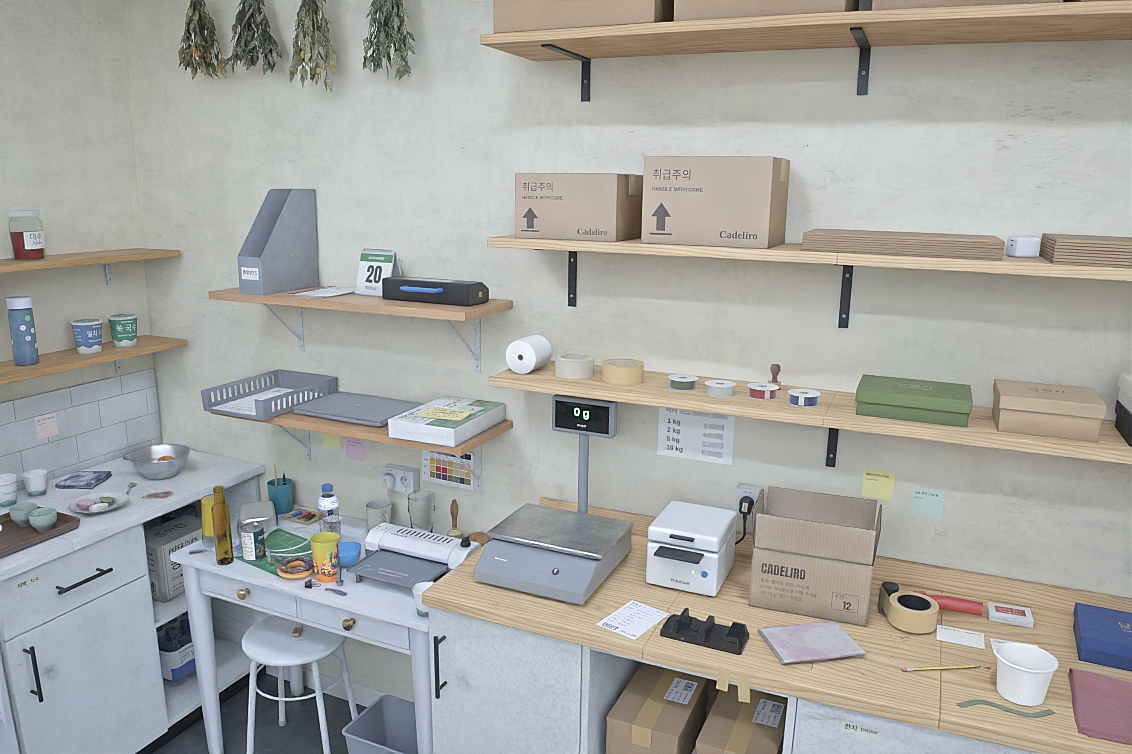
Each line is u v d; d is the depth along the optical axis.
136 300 2.974
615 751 1.960
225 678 2.933
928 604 1.868
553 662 1.902
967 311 1.903
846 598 1.866
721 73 2.022
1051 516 1.915
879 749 1.620
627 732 1.935
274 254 2.458
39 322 2.642
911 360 1.976
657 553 1.972
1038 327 1.848
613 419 2.162
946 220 1.882
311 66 2.512
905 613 1.827
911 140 1.878
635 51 2.016
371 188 2.511
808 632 1.811
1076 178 1.757
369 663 2.924
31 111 2.537
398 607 2.208
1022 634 1.830
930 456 2.002
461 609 1.960
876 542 1.828
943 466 1.994
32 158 2.559
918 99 1.855
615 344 2.285
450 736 2.082
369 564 2.368
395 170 2.463
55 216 2.652
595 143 2.191
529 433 2.457
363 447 2.729
